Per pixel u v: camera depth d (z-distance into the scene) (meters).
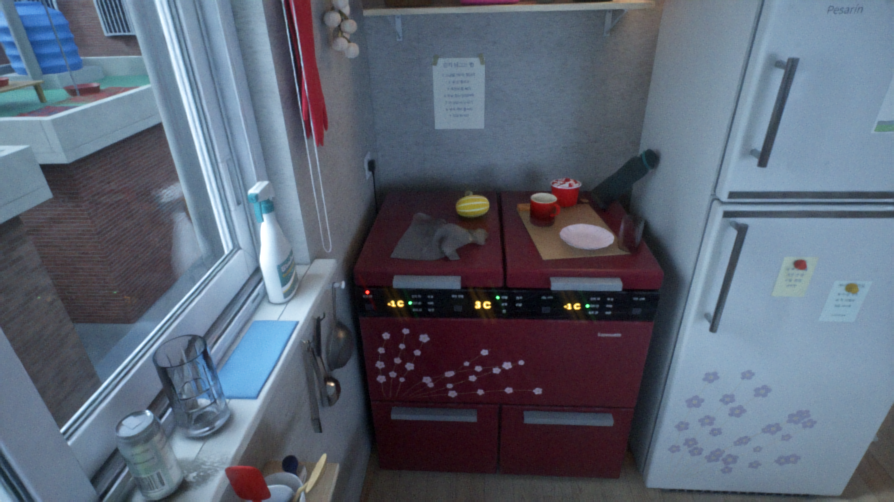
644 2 1.479
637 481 1.895
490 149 2.006
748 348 1.484
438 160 2.043
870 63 1.088
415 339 1.576
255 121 1.072
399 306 1.516
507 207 1.824
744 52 1.158
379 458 1.869
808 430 1.629
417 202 1.889
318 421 1.236
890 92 1.113
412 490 1.887
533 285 1.448
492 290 1.469
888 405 1.555
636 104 1.883
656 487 1.815
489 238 1.609
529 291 1.461
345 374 1.588
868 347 1.454
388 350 1.605
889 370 1.489
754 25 1.124
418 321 1.540
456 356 1.599
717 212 1.288
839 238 1.293
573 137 1.960
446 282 1.423
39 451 0.557
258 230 1.159
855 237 1.289
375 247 1.576
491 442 1.785
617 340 1.526
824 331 1.436
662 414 1.657
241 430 0.785
